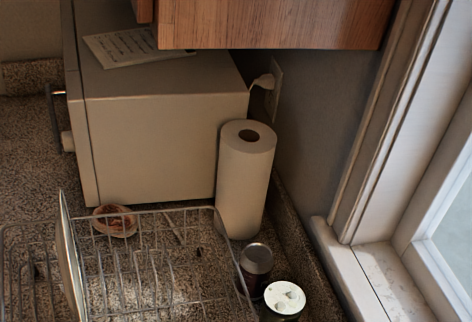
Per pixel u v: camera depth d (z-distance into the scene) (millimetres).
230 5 547
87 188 1009
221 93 927
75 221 1042
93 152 944
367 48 647
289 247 1047
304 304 804
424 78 588
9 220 1015
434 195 718
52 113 986
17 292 915
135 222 1027
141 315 902
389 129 648
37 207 1049
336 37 620
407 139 665
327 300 905
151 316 931
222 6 545
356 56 717
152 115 918
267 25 581
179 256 1032
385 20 618
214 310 963
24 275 940
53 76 1263
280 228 1081
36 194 1071
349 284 777
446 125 665
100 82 889
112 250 1012
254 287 942
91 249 1004
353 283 779
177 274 1002
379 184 723
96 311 919
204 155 1029
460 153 655
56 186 1095
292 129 983
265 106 1091
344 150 798
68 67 909
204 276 1011
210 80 947
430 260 772
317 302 951
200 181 1083
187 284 991
